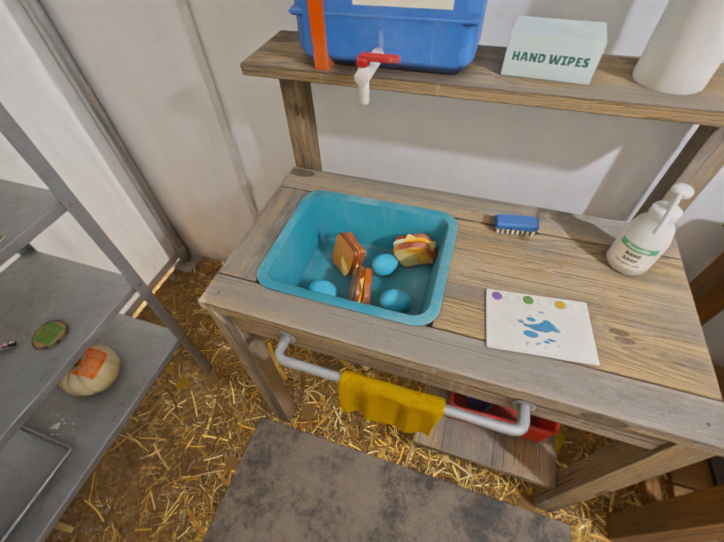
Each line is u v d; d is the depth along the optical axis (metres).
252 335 0.956
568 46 0.617
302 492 1.253
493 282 0.806
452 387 0.750
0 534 0.963
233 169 1.387
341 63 0.739
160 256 1.827
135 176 1.535
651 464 0.709
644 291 0.775
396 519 1.192
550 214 0.934
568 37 0.610
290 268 0.949
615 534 1.106
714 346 1.286
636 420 0.613
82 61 1.225
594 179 0.973
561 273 0.814
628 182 0.951
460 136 1.003
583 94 0.626
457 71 0.680
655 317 0.734
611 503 1.200
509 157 1.003
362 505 1.221
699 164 0.762
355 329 0.746
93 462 1.073
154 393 1.503
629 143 0.881
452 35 0.620
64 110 1.260
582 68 0.631
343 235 0.959
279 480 1.279
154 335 1.333
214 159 1.385
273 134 1.198
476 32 0.627
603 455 0.842
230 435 1.386
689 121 0.595
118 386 1.214
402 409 0.744
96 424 1.138
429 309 0.763
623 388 0.647
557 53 0.629
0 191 0.863
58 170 1.284
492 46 0.772
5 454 1.090
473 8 0.594
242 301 0.802
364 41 0.671
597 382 0.656
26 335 0.981
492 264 0.839
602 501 1.205
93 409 1.169
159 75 1.175
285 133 1.181
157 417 1.441
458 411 0.691
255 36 0.978
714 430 0.598
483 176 1.072
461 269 0.833
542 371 0.673
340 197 1.005
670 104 0.594
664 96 0.611
